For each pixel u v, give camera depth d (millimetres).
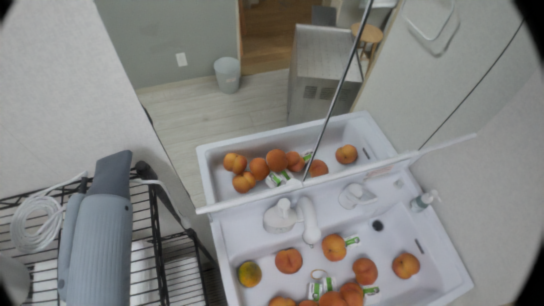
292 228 803
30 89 293
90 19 255
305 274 844
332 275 845
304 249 887
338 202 871
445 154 772
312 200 871
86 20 254
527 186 528
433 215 838
